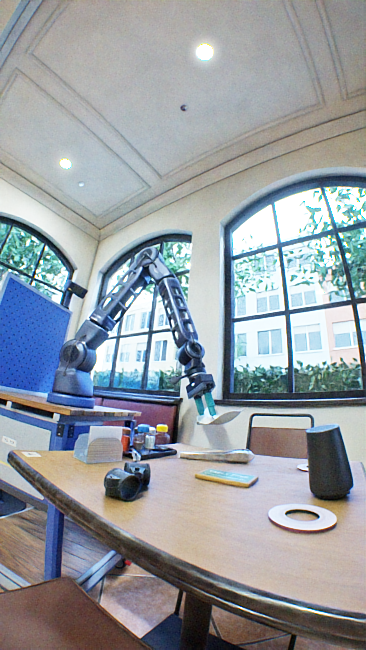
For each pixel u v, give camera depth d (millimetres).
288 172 1837
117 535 242
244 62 1319
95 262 3324
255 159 2092
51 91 1564
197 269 2092
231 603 145
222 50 1258
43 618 229
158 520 288
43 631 203
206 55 1304
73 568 669
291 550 206
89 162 2323
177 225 2480
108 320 1019
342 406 1115
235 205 2080
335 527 244
